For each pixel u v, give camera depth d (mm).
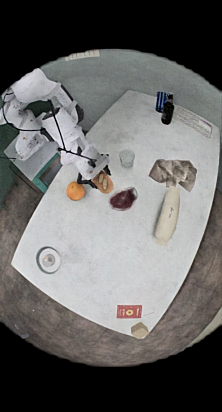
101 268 608
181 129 781
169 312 1143
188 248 604
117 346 1050
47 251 635
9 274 1324
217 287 1149
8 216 1512
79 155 475
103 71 814
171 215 596
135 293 570
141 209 665
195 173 695
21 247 649
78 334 1117
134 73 750
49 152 772
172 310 1146
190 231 623
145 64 608
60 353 974
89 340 1089
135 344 1046
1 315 1116
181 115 819
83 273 606
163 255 606
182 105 849
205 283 1188
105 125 811
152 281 579
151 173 699
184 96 755
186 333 1014
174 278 574
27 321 1146
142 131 783
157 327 1101
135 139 769
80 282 595
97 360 950
